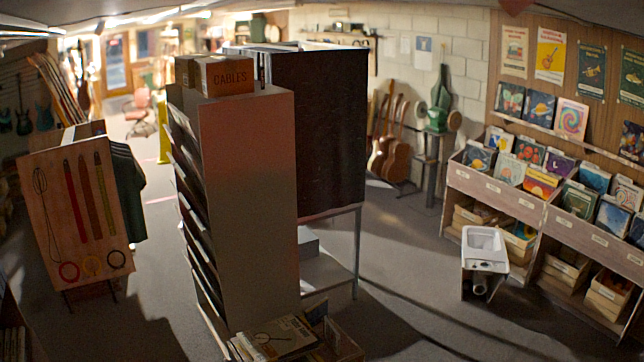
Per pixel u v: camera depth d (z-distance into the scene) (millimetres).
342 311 2892
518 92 3334
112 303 2841
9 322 1312
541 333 2496
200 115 1626
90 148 2350
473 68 3740
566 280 2725
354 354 1680
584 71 2671
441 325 2704
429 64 4246
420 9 4120
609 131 2598
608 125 2594
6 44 2709
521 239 3101
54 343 2308
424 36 4190
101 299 2869
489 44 3486
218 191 1789
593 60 2559
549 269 2870
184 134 2018
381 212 4314
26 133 4643
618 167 2583
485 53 3556
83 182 2341
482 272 2657
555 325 2546
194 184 2447
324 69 2195
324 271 2971
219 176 1767
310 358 1578
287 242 2086
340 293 3088
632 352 2069
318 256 3153
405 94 4706
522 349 2382
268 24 7384
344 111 2355
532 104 3221
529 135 3358
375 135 4992
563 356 2240
